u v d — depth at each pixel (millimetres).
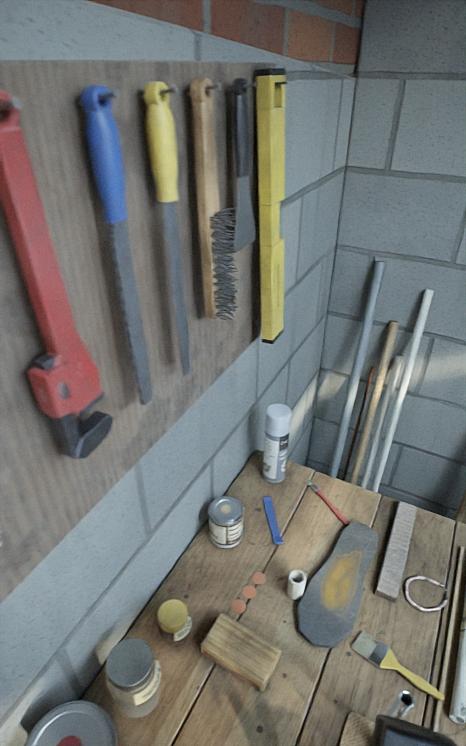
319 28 797
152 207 478
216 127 543
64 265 394
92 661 663
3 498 403
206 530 893
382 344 1326
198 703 644
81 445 420
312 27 771
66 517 490
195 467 806
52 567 520
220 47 536
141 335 469
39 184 349
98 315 450
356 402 1473
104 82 376
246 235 628
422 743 324
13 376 377
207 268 558
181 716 631
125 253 418
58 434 445
